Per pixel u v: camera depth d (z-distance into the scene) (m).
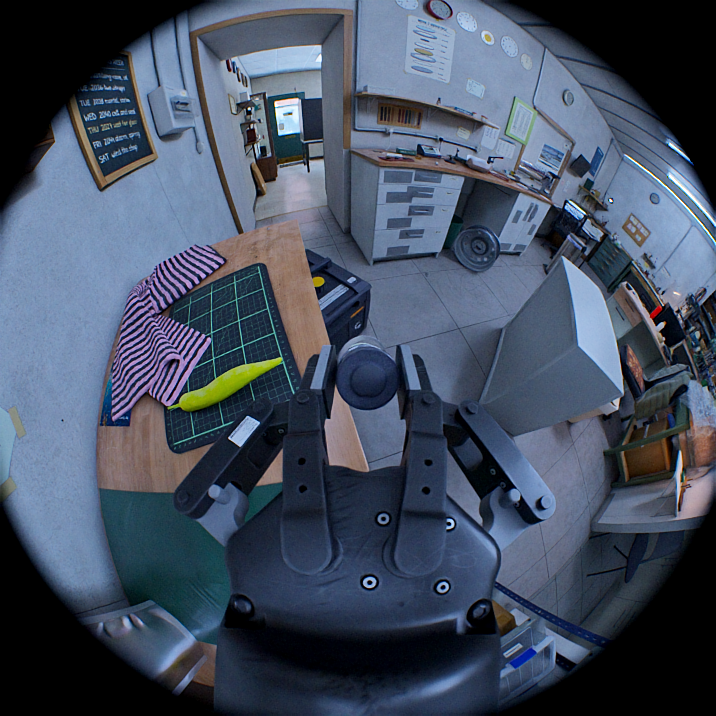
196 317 0.293
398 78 0.614
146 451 0.186
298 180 2.996
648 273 1.075
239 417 0.075
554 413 0.681
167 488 0.168
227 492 0.055
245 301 0.307
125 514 0.127
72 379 0.146
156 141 0.273
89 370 0.195
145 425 0.204
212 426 0.213
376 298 1.486
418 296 1.511
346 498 0.053
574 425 1.010
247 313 0.295
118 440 0.182
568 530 0.630
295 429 0.072
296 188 2.731
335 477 0.059
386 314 1.418
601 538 0.469
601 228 1.581
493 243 1.368
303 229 1.973
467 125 0.983
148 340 0.255
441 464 0.055
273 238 0.403
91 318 0.207
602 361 0.410
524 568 0.574
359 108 0.847
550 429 1.018
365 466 0.206
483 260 1.670
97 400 0.204
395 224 1.332
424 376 0.101
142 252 0.383
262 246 0.389
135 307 0.250
